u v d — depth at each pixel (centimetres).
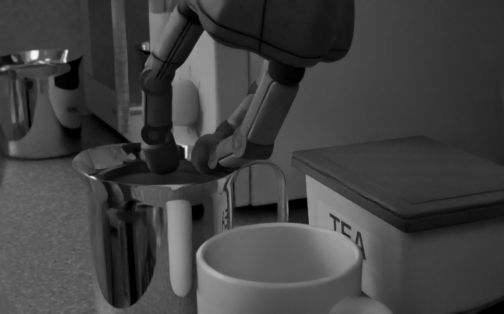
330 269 42.7
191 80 72.1
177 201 47.9
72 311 55.6
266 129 44.3
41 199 78.4
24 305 56.6
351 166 58.9
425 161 59.8
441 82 76.3
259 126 44.1
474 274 53.3
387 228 52.4
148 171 56.6
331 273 42.7
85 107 113.1
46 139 90.9
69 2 108.8
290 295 36.2
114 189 47.5
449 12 74.8
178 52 46.3
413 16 73.3
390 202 51.5
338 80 71.7
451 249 51.9
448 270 52.4
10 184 83.1
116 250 49.2
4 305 60.0
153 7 68.8
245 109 50.3
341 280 37.1
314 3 41.0
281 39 41.4
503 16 77.4
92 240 50.8
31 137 90.5
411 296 52.2
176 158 50.4
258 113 43.9
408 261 51.5
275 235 43.6
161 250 48.5
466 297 53.6
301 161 62.1
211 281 37.8
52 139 91.1
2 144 93.2
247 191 70.7
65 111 91.4
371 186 54.7
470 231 52.1
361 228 55.6
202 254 39.7
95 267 51.2
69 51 96.8
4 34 106.1
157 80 47.3
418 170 57.7
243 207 75.3
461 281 53.1
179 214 48.2
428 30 74.3
